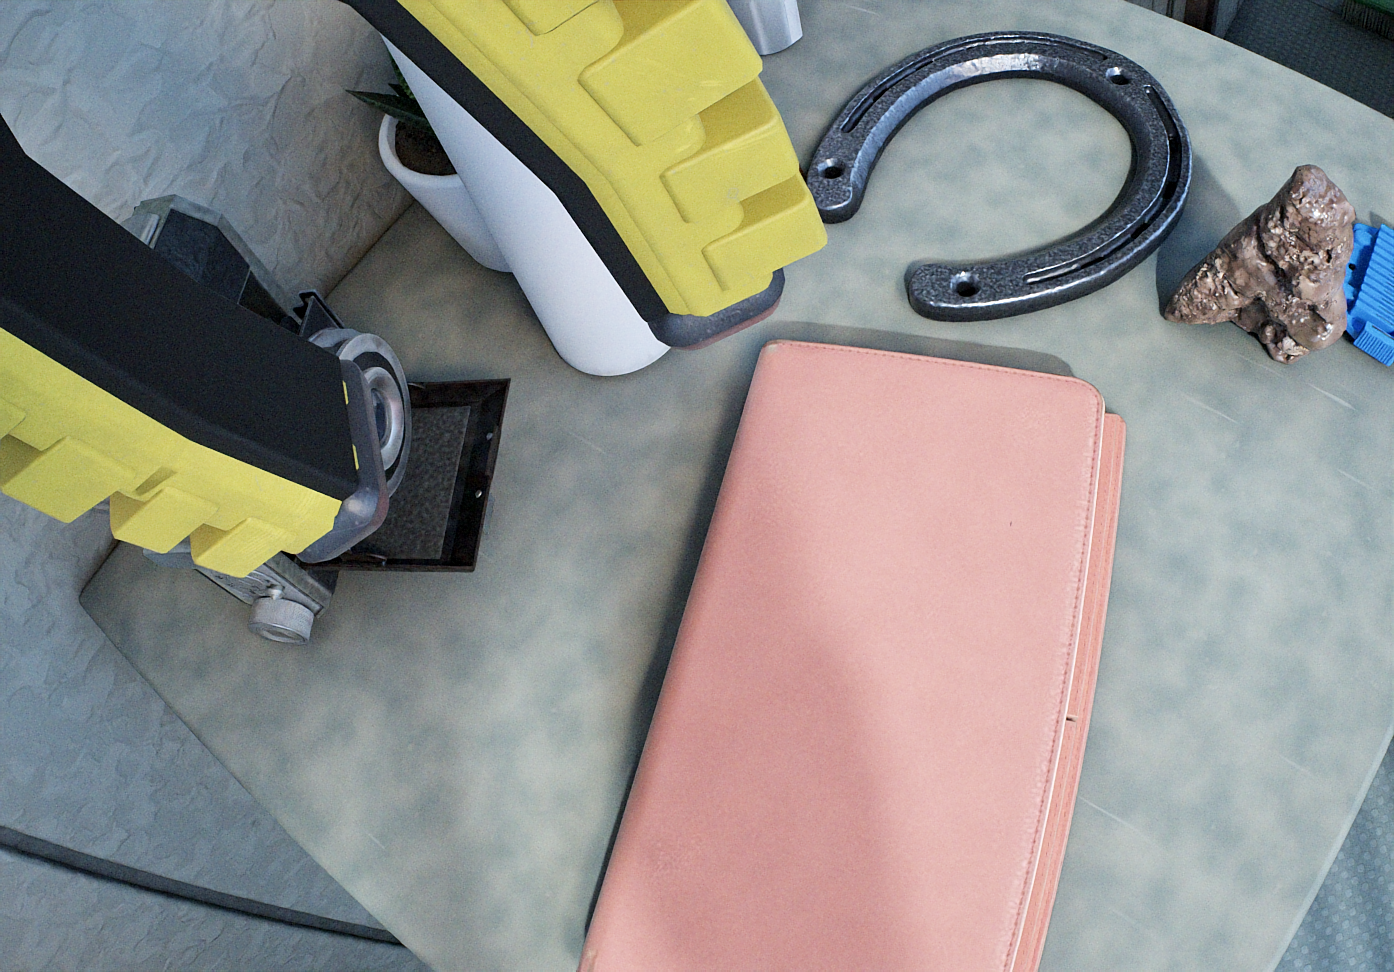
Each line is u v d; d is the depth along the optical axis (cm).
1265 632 27.1
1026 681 26.2
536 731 30.6
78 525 36.6
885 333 34.0
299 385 11.2
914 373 30.8
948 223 35.4
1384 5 149.1
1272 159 33.9
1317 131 34.0
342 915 65.7
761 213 9.3
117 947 48.4
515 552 33.4
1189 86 36.1
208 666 34.0
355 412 12.0
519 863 29.0
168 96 31.4
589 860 28.6
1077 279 32.3
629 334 33.4
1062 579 27.1
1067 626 26.6
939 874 24.5
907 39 39.9
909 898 24.5
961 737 25.9
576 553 32.9
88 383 8.6
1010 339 32.9
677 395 34.7
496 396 32.9
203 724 33.1
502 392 32.8
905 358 31.1
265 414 10.5
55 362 8.3
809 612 28.3
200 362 9.9
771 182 8.9
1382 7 149.2
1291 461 29.0
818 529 29.3
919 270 33.6
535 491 34.2
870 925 24.4
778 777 26.5
